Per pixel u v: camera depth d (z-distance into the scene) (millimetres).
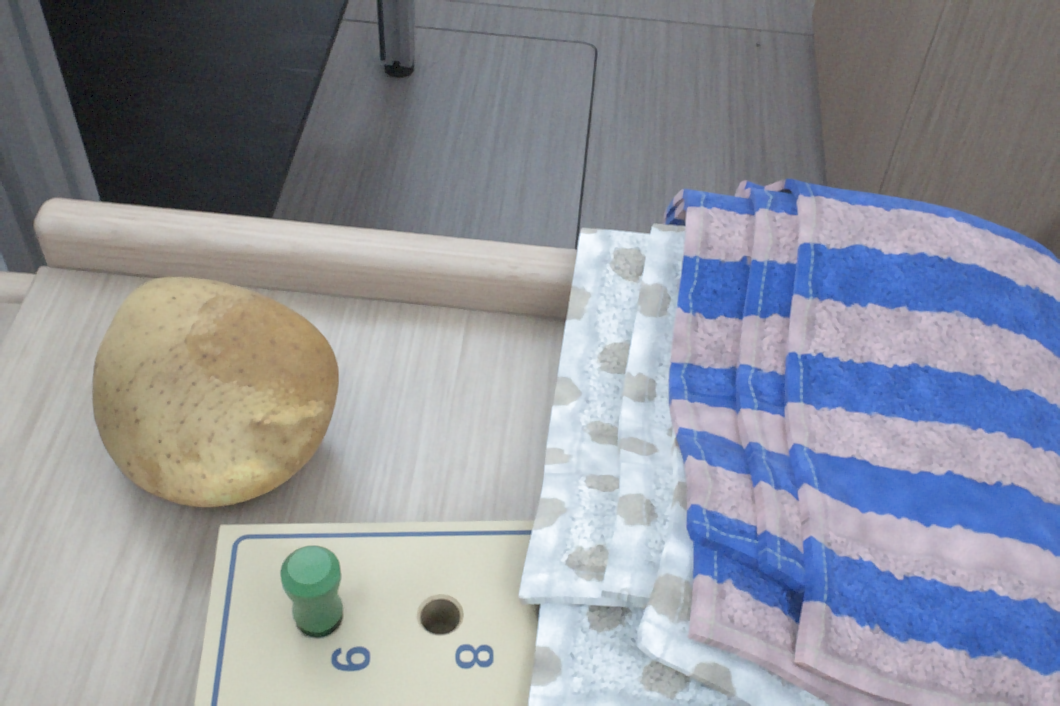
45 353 453
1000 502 394
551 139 1666
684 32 1845
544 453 435
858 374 421
